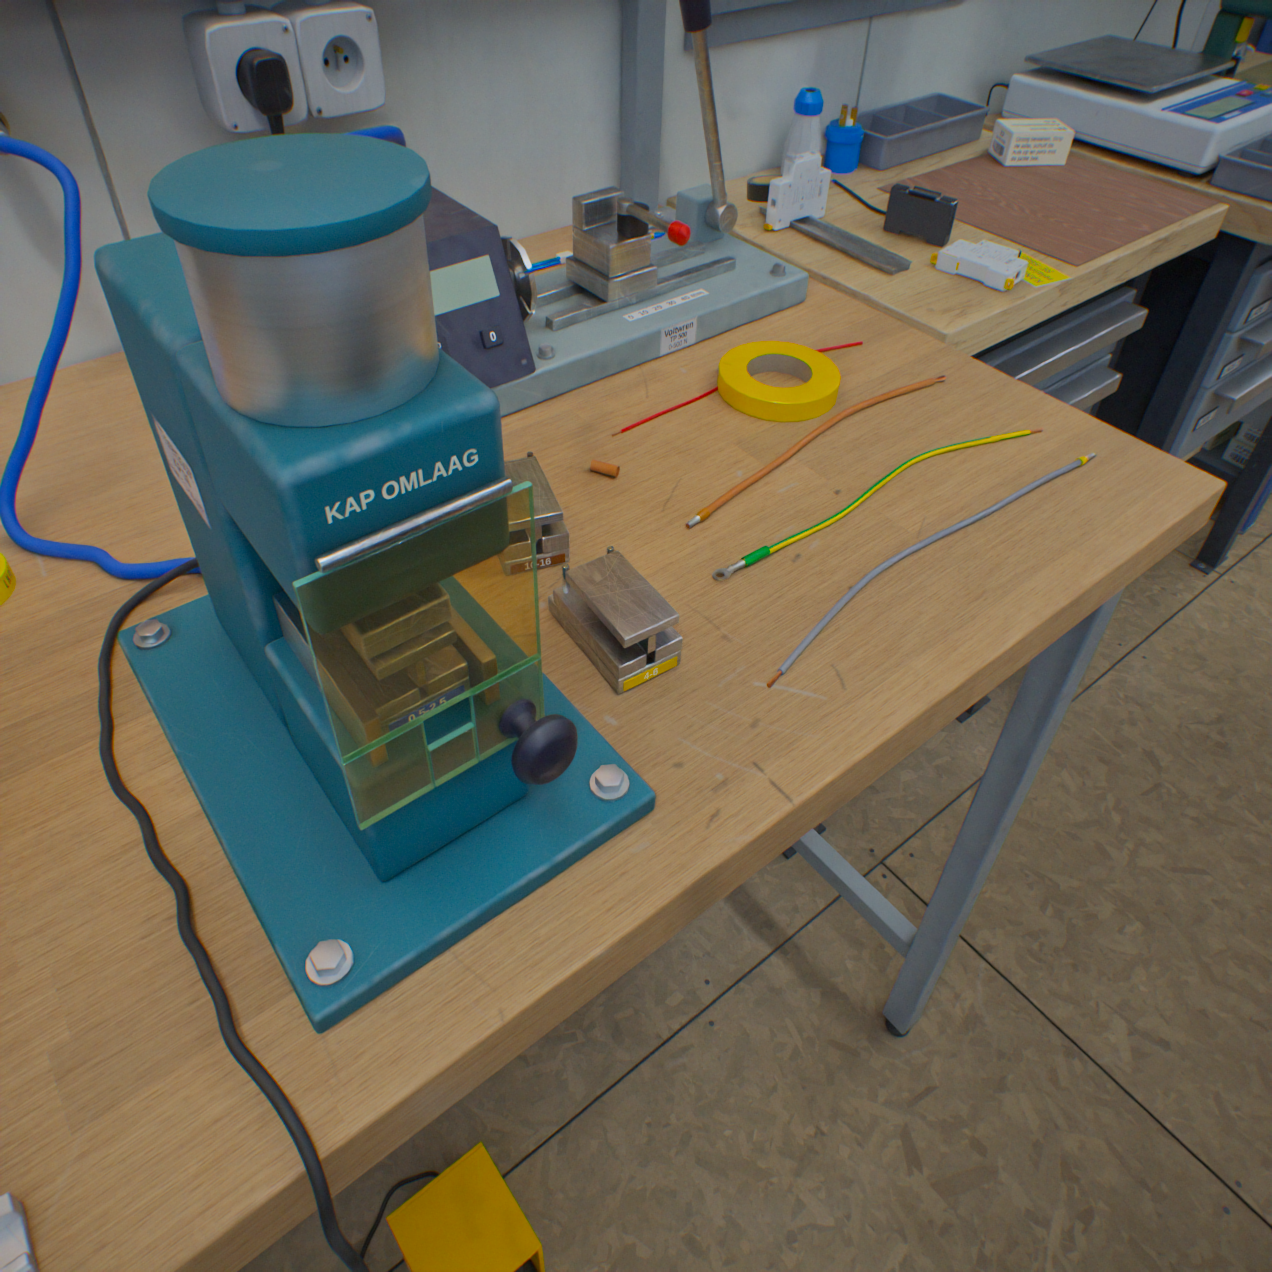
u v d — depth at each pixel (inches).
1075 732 69.70
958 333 36.43
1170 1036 53.41
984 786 39.53
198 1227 14.17
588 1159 48.28
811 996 54.75
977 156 51.27
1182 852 62.30
